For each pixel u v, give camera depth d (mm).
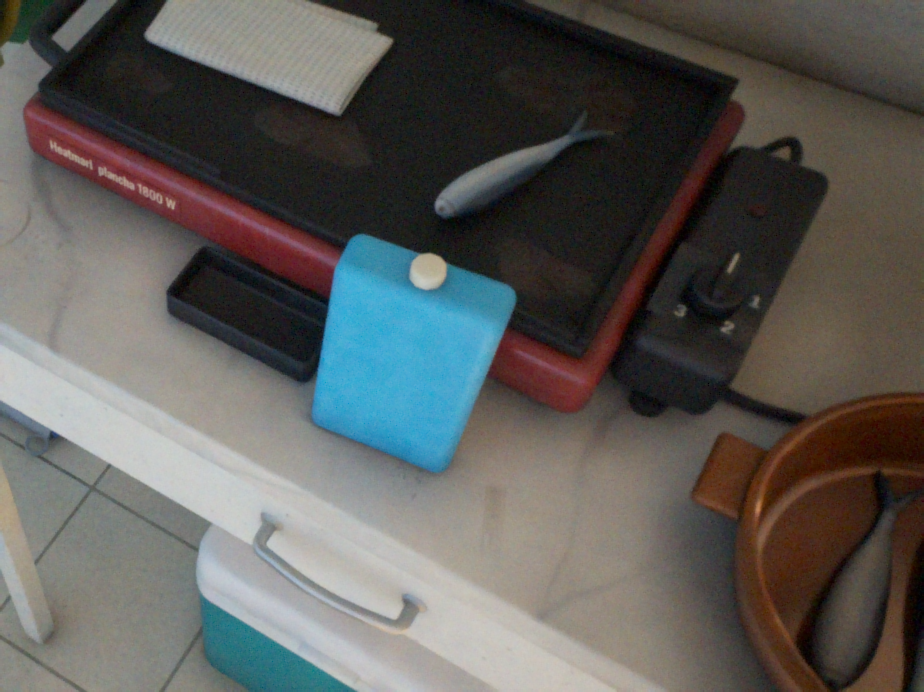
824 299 753
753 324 664
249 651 1357
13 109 856
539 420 710
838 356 730
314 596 756
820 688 566
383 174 721
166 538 1608
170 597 1562
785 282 760
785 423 706
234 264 753
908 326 741
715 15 865
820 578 646
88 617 1549
